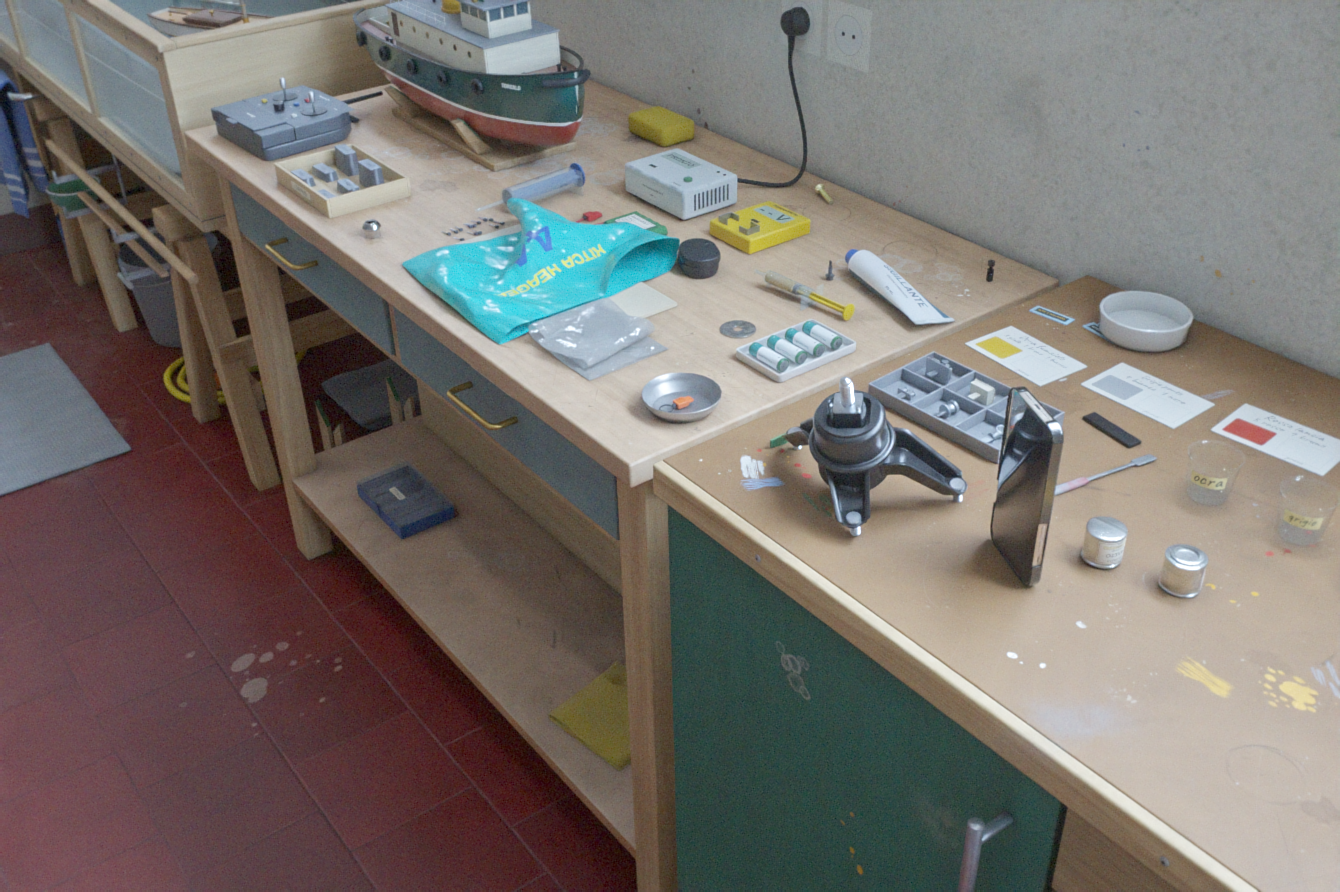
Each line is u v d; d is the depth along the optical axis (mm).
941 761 1035
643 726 1502
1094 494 1159
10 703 2148
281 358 2232
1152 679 966
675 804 1467
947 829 1060
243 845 1896
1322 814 859
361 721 2097
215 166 1969
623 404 1341
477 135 1883
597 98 2127
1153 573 1067
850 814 1172
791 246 1646
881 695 1070
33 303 3351
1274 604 1032
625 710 1839
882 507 1150
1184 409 1270
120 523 2555
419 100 1955
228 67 2121
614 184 1825
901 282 1500
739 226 1633
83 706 2139
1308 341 1331
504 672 1921
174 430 2832
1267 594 1042
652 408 1302
